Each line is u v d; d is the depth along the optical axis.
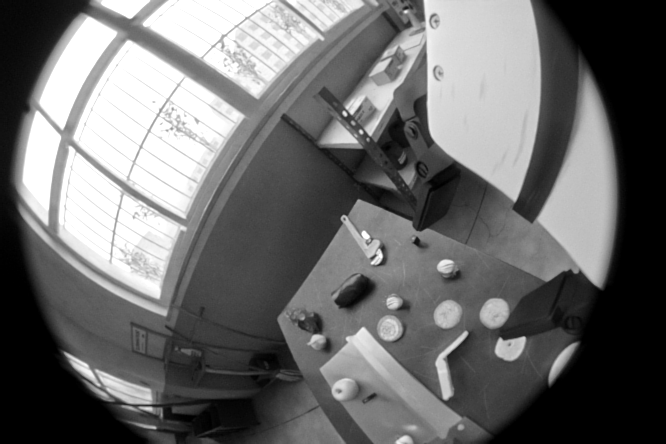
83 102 0.298
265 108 0.957
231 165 0.847
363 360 0.298
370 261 0.512
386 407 0.189
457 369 0.165
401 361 0.267
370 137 0.630
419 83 0.061
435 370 0.198
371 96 0.797
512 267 0.198
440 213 0.095
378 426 0.153
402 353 0.280
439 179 0.074
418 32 0.771
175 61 0.592
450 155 0.052
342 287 0.473
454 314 0.250
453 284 0.295
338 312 0.487
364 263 0.524
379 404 0.205
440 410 0.110
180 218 0.873
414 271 0.390
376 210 0.600
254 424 0.761
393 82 0.703
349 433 0.169
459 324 0.231
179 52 0.582
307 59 0.973
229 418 0.709
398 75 0.700
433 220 0.097
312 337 0.455
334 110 0.533
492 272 0.233
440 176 0.073
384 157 0.694
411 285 0.375
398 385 0.215
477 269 0.266
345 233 0.657
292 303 0.658
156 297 0.839
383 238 0.520
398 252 0.456
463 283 0.277
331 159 1.108
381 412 0.183
